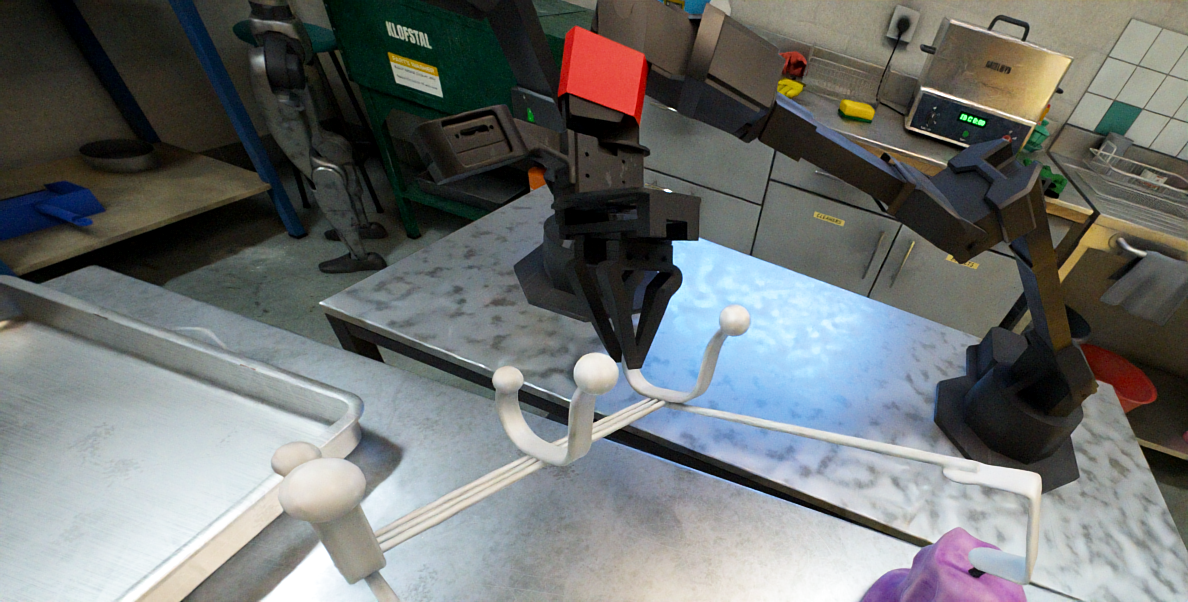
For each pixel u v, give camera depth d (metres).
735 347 0.674
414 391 0.416
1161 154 1.618
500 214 0.788
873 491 0.544
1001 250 1.395
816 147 0.336
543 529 0.354
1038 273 0.447
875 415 0.636
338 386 0.403
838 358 0.709
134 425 0.339
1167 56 1.462
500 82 1.456
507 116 0.244
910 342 0.782
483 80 1.464
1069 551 0.544
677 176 1.485
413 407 0.404
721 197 1.496
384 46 1.469
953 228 0.364
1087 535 0.567
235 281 1.605
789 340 0.714
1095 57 1.509
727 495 0.410
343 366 0.418
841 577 0.379
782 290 0.811
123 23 1.578
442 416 0.404
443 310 0.600
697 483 0.412
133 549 0.287
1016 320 1.543
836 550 0.395
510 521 0.353
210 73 1.439
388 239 1.943
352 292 0.588
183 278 1.566
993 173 0.380
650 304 0.315
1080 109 1.598
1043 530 0.557
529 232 0.768
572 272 0.328
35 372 0.351
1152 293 1.277
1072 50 1.512
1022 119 1.315
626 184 0.300
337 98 2.248
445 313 0.597
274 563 0.302
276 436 0.356
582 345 0.610
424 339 0.559
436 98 1.539
